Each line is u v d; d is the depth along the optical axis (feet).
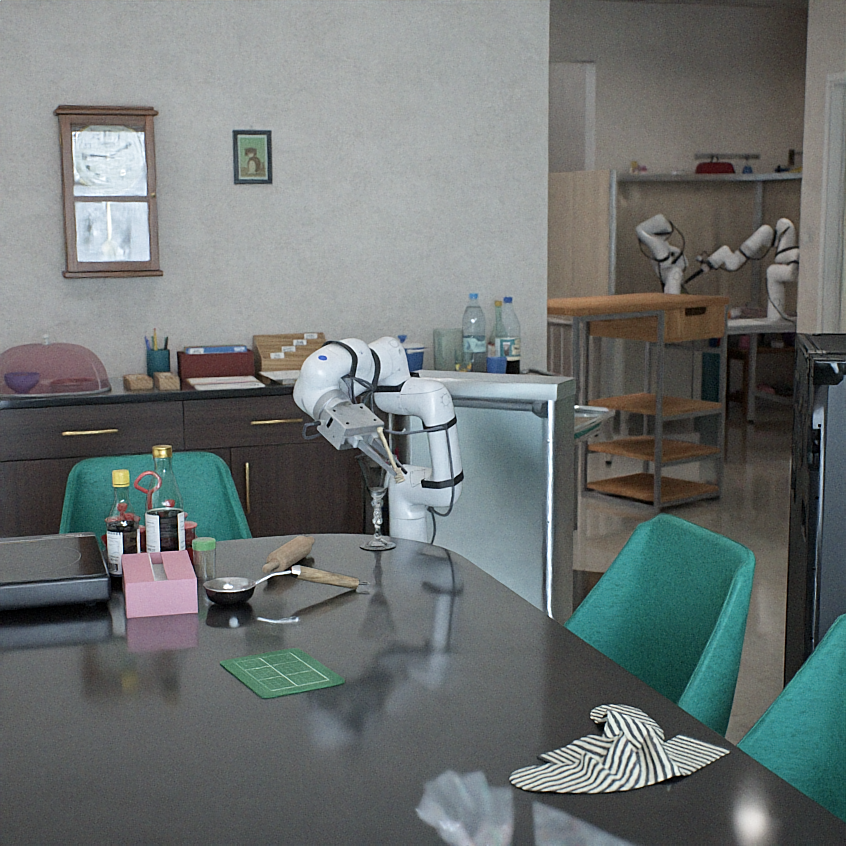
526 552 12.646
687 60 30.127
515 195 16.772
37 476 14.054
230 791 5.326
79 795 5.301
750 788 5.321
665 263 24.931
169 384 14.483
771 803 5.187
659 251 24.866
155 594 7.595
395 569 8.544
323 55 15.778
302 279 16.089
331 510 15.110
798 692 6.656
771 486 22.955
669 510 21.221
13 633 7.319
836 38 21.944
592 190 24.840
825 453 8.880
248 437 14.693
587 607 8.572
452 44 16.241
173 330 15.702
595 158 29.782
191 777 5.459
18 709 6.212
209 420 14.532
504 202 16.740
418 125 16.256
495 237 16.771
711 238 28.872
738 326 25.190
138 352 15.613
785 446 26.692
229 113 15.539
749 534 19.655
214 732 5.923
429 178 16.395
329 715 6.110
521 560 12.679
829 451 8.879
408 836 4.936
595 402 21.919
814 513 8.955
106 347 15.492
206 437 14.549
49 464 14.075
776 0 29.430
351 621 7.485
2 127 14.801
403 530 9.555
